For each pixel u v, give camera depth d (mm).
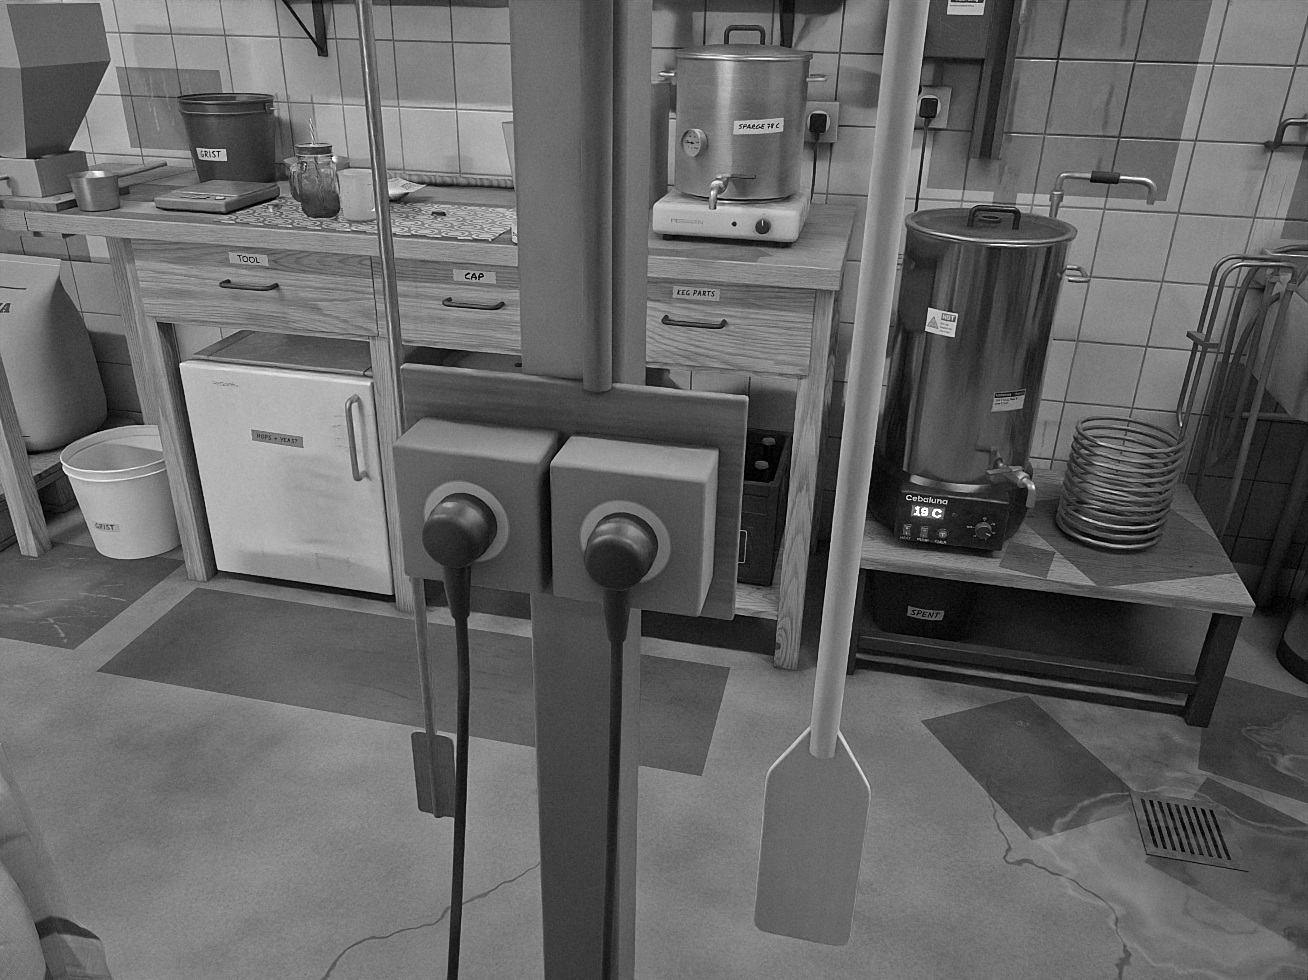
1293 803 1863
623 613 538
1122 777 1918
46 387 2743
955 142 2250
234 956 1536
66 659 2202
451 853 1725
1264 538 2457
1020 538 2130
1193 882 1693
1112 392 2396
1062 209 2257
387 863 1703
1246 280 2187
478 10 2365
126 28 2580
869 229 598
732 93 1855
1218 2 2033
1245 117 2104
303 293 2093
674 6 2266
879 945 1571
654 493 529
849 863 809
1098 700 2128
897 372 2048
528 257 548
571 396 567
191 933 1572
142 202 2248
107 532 2547
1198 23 2055
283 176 2581
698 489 523
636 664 699
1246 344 2285
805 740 768
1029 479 1972
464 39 2400
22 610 2371
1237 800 1868
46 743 1958
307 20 2466
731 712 2074
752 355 1928
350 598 2439
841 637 716
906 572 2048
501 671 2187
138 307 2206
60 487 2783
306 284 2083
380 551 2356
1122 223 2241
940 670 2214
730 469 564
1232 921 1622
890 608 2292
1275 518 2431
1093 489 2220
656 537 539
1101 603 2469
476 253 1943
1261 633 2363
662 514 534
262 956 1536
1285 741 2019
